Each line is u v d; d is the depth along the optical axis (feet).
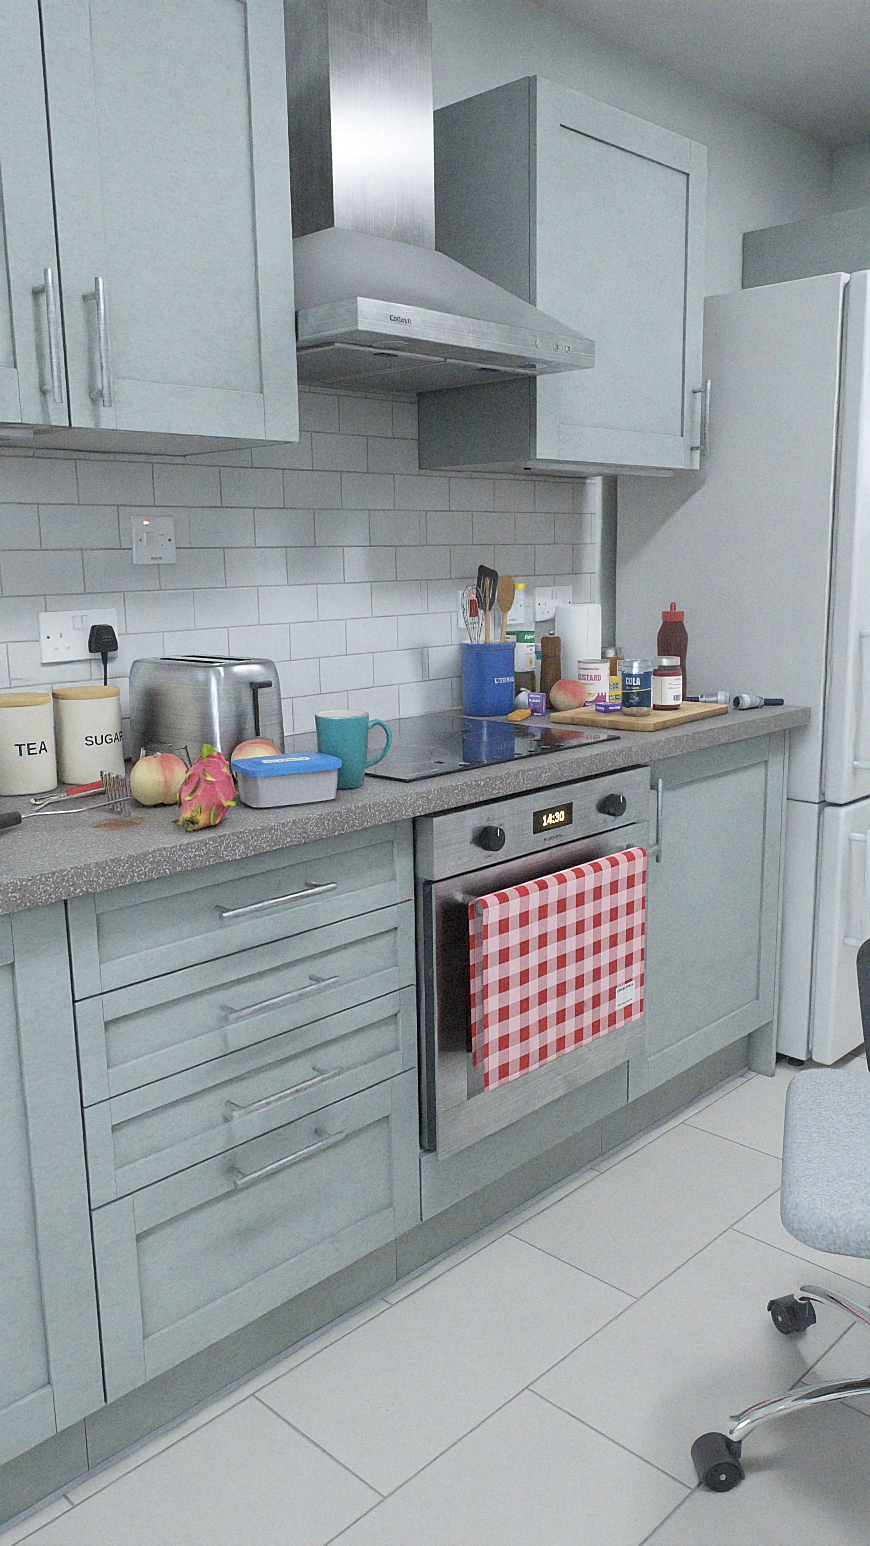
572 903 6.686
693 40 9.458
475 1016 6.352
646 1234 7.359
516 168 7.503
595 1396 5.961
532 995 6.524
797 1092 5.745
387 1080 6.287
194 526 7.200
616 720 7.962
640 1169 8.128
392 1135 6.368
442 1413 5.860
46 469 6.481
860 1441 5.636
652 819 7.796
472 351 6.635
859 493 8.531
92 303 5.407
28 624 6.517
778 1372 6.114
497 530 9.156
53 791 6.148
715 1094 9.222
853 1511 5.229
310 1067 5.908
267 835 5.329
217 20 5.714
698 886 8.371
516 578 9.385
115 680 6.944
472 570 9.010
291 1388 6.051
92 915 4.888
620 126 7.934
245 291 6.016
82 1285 5.076
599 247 7.973
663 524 9.684
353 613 8.204
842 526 8.639
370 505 8.194
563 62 9.078
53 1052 4.837
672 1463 5.518
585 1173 8.087
